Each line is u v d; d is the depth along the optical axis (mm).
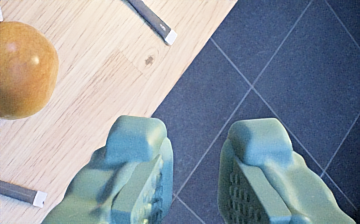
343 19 1890
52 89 432
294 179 153
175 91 1588
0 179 462
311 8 1820
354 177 1943
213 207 1665
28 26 414
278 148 157
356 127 1939
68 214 140
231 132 165
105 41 502
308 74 1825
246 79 1707
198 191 1637
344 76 1902
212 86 1647
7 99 400
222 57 1661
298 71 1804
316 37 1835
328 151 1880
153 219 161
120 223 140
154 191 157
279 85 1768
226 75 1670
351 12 1907
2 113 410
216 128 1660
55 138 483
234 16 1676
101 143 504
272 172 153
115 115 509
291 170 157
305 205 144
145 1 520
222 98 1666
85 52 493
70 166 490
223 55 1662
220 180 169
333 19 1869
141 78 521
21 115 416
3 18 458
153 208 159
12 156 466
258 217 143
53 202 484
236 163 160
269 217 137
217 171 1667
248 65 1707
